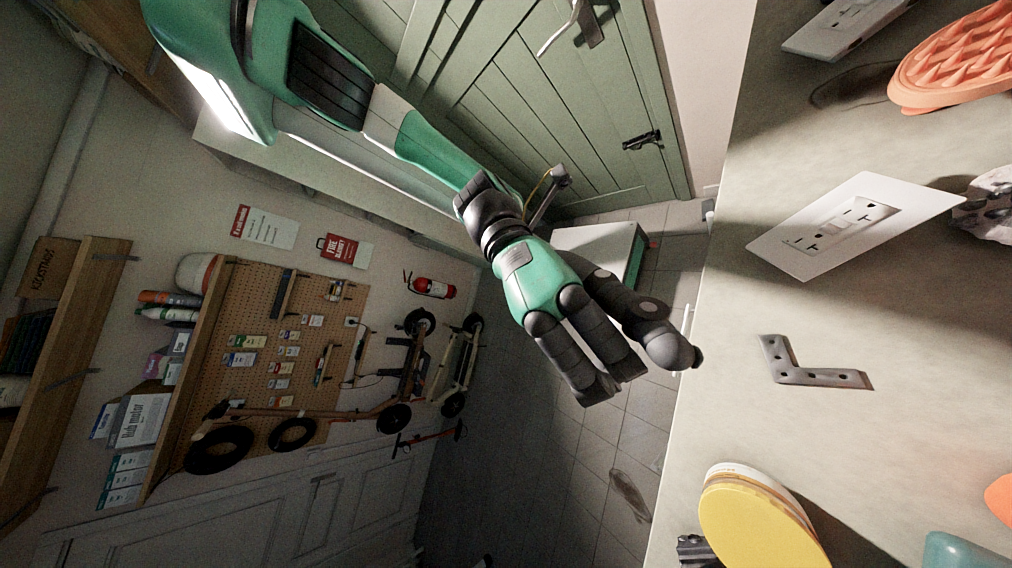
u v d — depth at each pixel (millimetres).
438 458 2272
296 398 1528
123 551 1154
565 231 1302
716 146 802
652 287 1148
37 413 869
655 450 991
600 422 1189
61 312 856
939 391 193
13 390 832
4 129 775
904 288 215
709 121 722
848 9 260
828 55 263
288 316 1449
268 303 1380
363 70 374
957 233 202
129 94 1008
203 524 1328
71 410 1003
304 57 337
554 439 1366
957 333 193
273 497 1524
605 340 135
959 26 192
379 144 455
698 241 1045
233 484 1384
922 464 192
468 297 2383
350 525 1892
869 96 256
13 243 879
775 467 247
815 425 234
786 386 254
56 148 919
